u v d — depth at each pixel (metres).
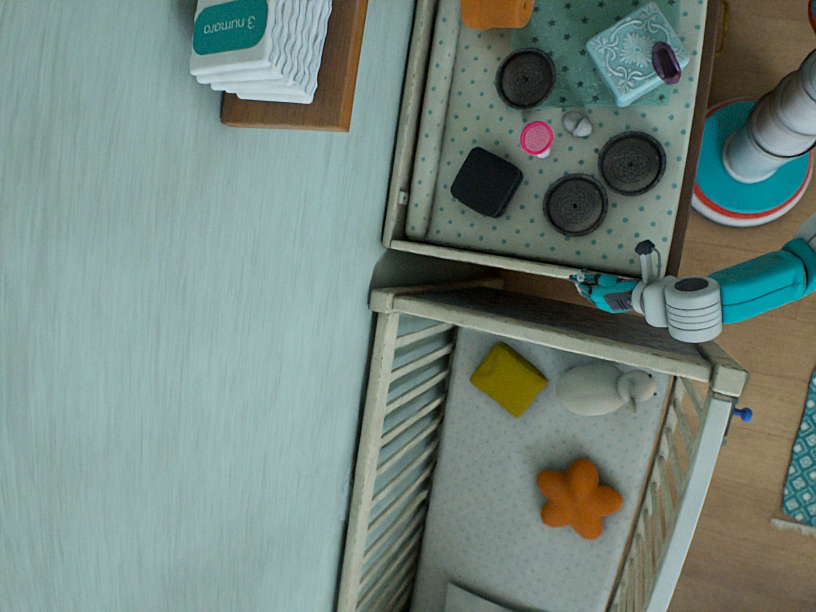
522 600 1.310
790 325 1.393
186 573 0.614
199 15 0.429
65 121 0.382
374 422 0.982
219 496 0.654
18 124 0.347
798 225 1.369
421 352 1.269
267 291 0.670
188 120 0.499
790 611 1.394
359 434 1.023
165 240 0.504
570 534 1.246
